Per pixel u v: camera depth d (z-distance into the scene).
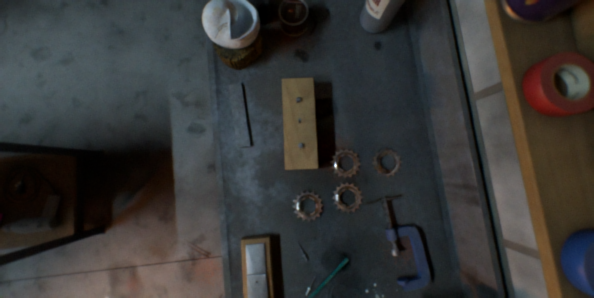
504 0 0.267
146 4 1.524
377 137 0.541
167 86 1.463
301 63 0.561
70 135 1.427
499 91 0.393
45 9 1.519
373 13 0.502
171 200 1.385
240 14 0.490
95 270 1.340
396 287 0.505
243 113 0.541
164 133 1.430
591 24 0.253
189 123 1.437
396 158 0.530
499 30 0.270
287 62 0.561
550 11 0.245
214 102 0.550
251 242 0.495
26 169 1.225
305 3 0.526
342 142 0.539
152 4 1.524
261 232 0.517
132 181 1.397
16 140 1.423
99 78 1.468
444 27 0.469
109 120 1.438
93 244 1.356
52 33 1.501
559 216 0.244
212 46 0.565
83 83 1.464
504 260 0.420
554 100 0.239
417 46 0.566
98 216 1.374
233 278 0.506
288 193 0.526
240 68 0.549
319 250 0.513
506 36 0.267
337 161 0.529
